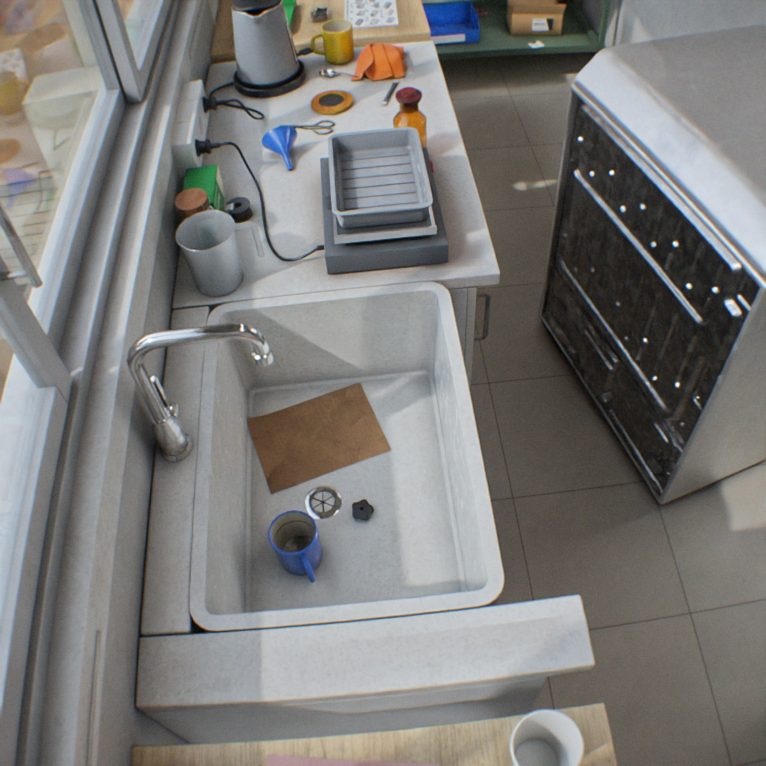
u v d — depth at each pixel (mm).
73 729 719
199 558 1021
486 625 941
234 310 1306
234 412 1320
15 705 690
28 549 778
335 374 1459
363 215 1274
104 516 898
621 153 1618
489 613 951
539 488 2044
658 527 1946
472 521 1086
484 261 1344
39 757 700
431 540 1255
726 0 2137
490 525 1028
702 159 1400
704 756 1573
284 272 1356
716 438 1729
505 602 1851
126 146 1302
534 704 1688
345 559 1243
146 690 908
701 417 1623
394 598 1196
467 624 944
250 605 1200
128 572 956
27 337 835
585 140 1752
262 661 927
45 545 821
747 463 1964
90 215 1168
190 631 962
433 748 850
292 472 1350
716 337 1490
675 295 1595
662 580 1853
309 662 924
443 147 1565
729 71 1567
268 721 990
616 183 1683
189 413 1175
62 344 1012
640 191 1596
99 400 985
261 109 1702
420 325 1375
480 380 2281
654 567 1877
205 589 994
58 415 905
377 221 1290
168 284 1322
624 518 1970
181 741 1066
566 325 2231
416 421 1405
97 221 1173
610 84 1602
